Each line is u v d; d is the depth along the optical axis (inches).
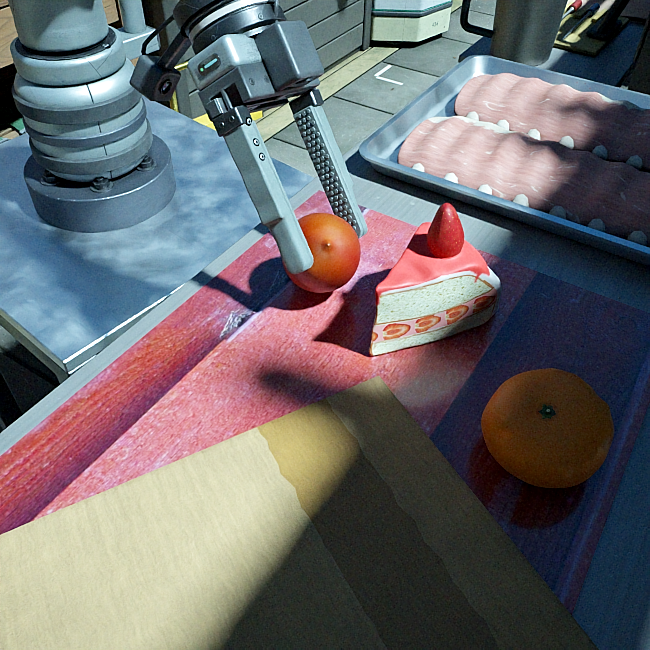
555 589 12.72
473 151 22.96
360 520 13.55
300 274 17.04
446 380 16.55
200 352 17.15
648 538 13.66
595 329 17.93
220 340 17.48
